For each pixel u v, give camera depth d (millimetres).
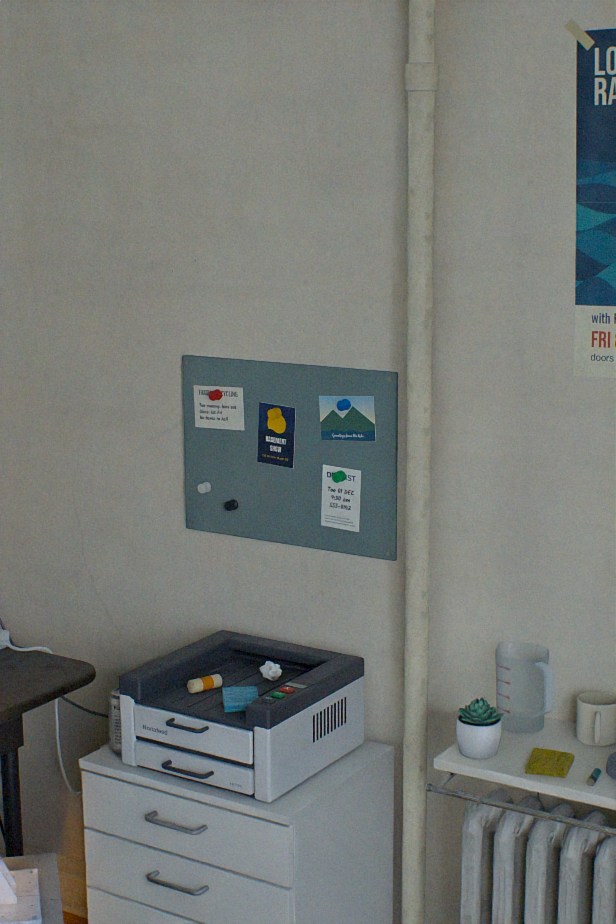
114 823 2994
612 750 2732
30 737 3682
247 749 2791
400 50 2825
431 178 2761
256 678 3036
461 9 2744
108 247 3285
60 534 3509
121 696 2944
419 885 3036
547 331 2763
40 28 3283
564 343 2749
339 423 3026
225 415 3175
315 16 2910
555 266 2732
